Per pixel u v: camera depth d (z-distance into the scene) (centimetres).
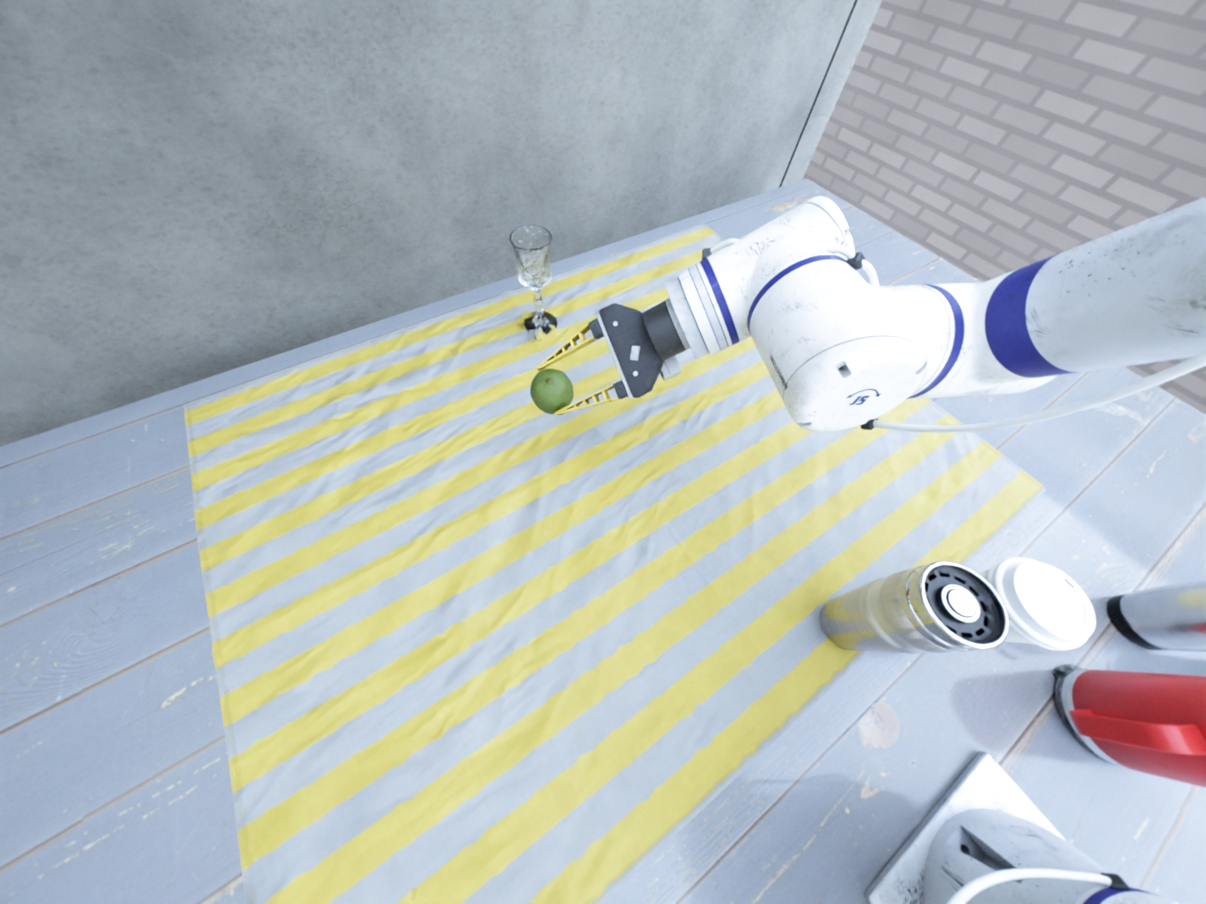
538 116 73.1
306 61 52.6
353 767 41.5
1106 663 49.8
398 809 39.9
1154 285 20.4
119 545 52.3
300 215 64.3
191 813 39.2
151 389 70.9
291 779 40.8
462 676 46.1
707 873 38.5
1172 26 134.0
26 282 53.2
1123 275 21.5
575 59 69.7
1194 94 136.3
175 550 52.3
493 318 77.6
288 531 54.1
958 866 36.4
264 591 50.0
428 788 40.9
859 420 32.6
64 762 40.8
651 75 79.1
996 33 165.2
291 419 63.6
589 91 74.8
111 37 43.5
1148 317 21.0
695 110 90.4
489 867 38.0
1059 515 60.3
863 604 42.0
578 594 51.4
